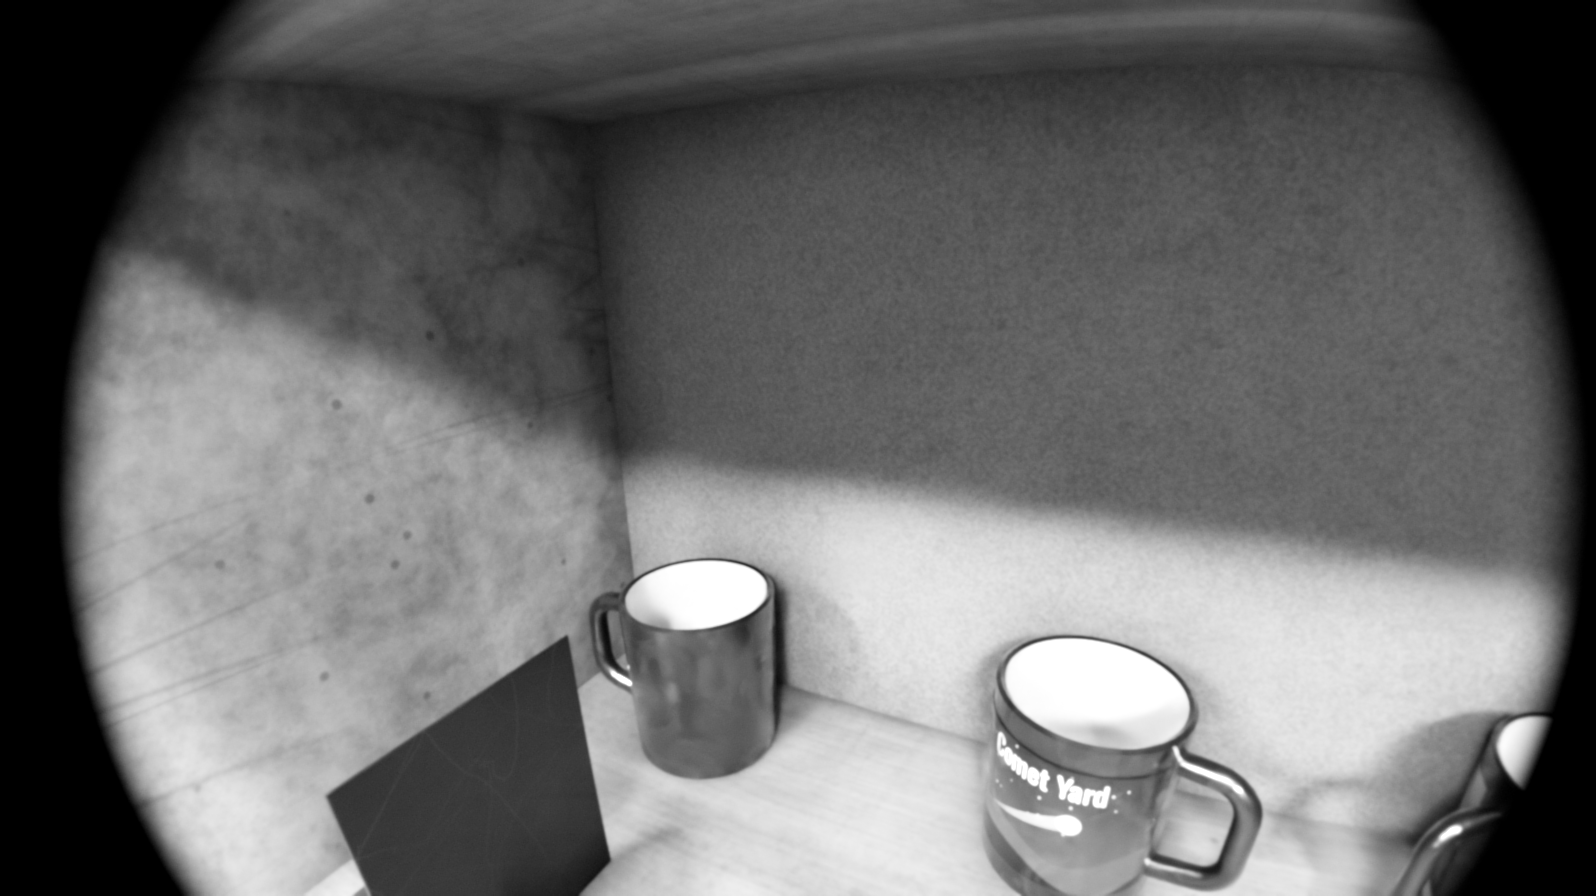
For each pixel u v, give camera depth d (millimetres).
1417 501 250
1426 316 230
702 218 354
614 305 397
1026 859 266
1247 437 273
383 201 268
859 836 313
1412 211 222
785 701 412
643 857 300
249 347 228
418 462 303
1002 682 273
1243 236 252
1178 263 265
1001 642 353
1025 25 208
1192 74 242
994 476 327
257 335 231
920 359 326
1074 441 306
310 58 199
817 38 226
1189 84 243
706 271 363
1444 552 249
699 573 388
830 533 379
